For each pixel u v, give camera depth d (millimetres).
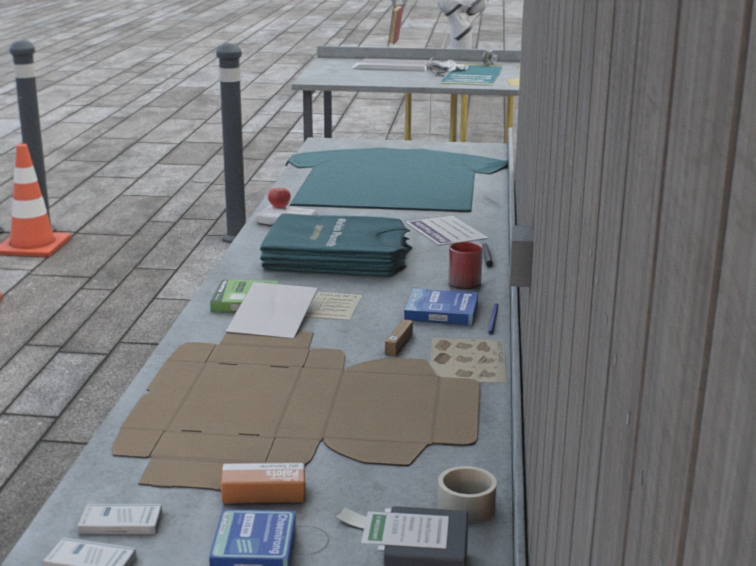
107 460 1792
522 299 2143
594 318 727
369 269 2600
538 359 1432
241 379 2072
